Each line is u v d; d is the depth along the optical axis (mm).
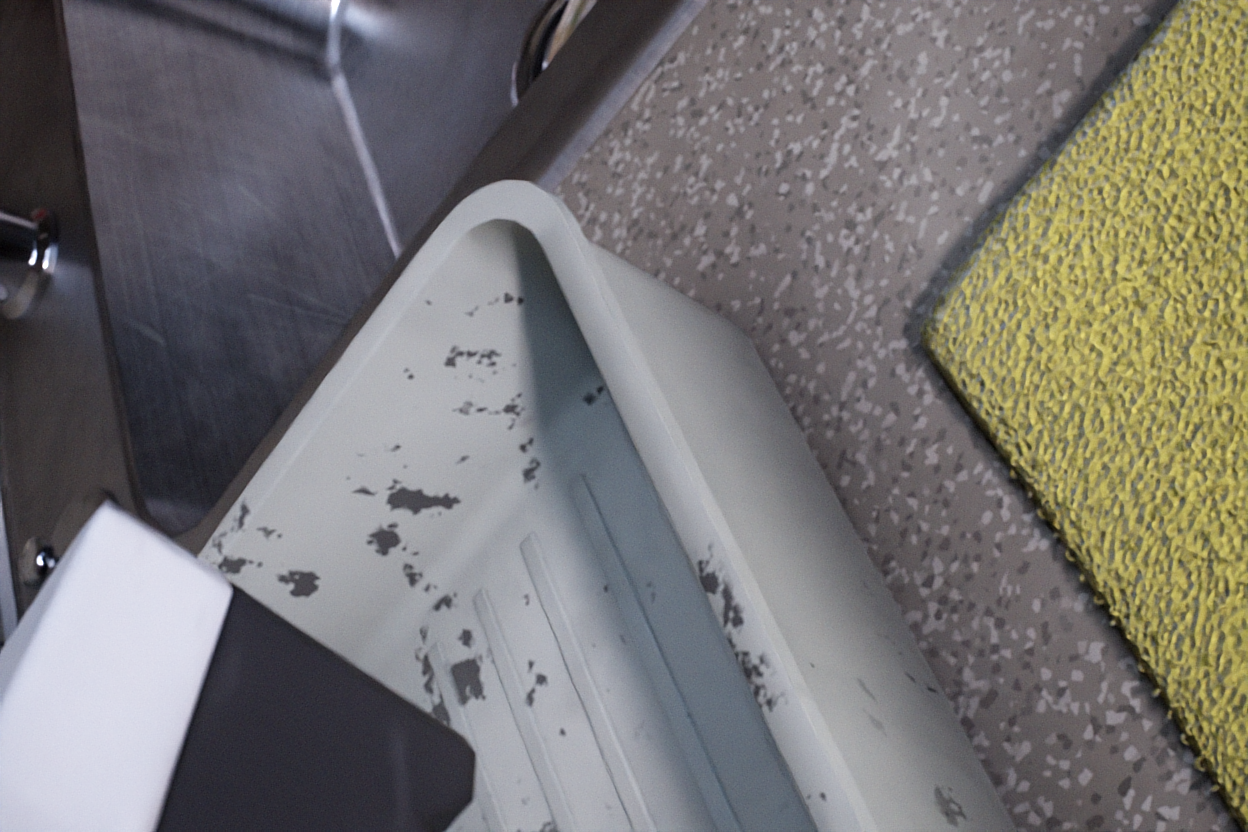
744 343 422
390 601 487
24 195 837
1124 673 334
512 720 448
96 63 860
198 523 667
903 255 405
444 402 445
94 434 702
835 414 409
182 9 946
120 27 898
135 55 886
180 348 740
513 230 407
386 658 494
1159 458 330
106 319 727
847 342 412
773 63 454
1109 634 339
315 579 474
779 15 457
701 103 472
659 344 384
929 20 417
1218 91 337
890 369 400
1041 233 361
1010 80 393
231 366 752
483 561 473
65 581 50
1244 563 310
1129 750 329
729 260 448
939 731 344
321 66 991
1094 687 339
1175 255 338
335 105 968
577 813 421
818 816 291
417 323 426
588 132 502
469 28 898
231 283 795
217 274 793
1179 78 344
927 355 393
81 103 827
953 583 372
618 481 440
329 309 825
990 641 361
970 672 362
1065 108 379
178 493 676
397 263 559
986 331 367
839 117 432
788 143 443
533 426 458
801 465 392
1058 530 349
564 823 423
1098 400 344
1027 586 357
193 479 687
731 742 390
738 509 352
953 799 326
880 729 326
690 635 408
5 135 885
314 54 994
